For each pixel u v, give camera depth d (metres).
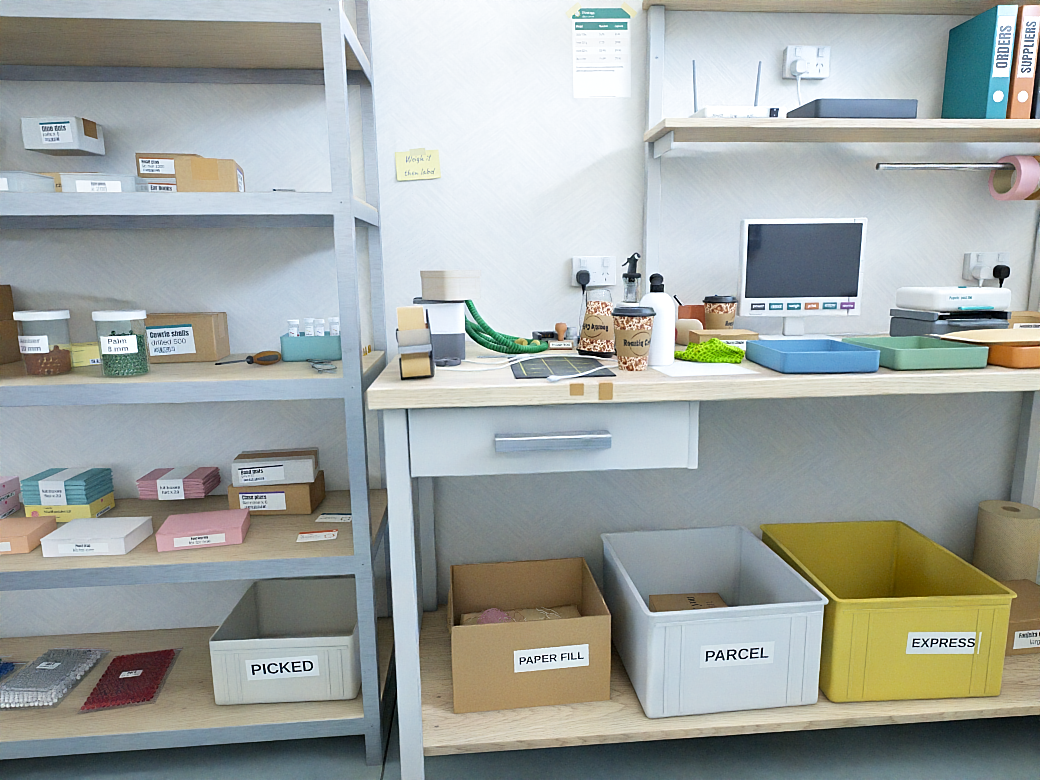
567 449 1.173
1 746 1.450
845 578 1.877
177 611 1.893
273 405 1.815
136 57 1.559
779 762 1.527
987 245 1.904
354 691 1.567
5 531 1.490
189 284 1.742
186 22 1.340
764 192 1.825
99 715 1.528
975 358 1.253
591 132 1.759
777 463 1.967
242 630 1.722
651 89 1.710
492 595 1.728
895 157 1.838
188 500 1.793
